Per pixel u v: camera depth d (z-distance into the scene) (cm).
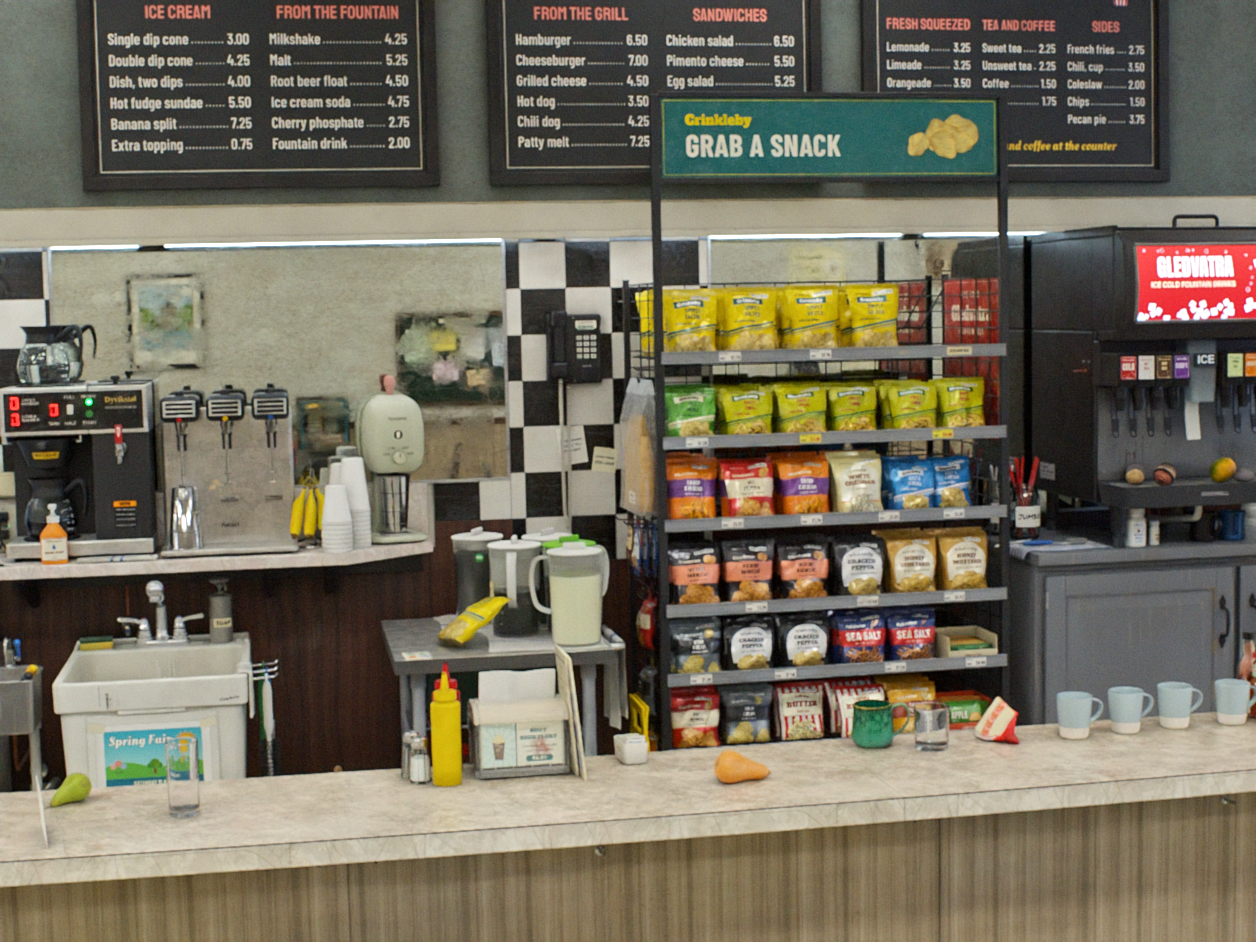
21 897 340.9
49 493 514.0
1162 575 538.2
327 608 553.1
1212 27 562.3
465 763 541.7
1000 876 378.0
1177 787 369.5
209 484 526.6
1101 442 542.6
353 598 554.3
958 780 370.0
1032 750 393.4
